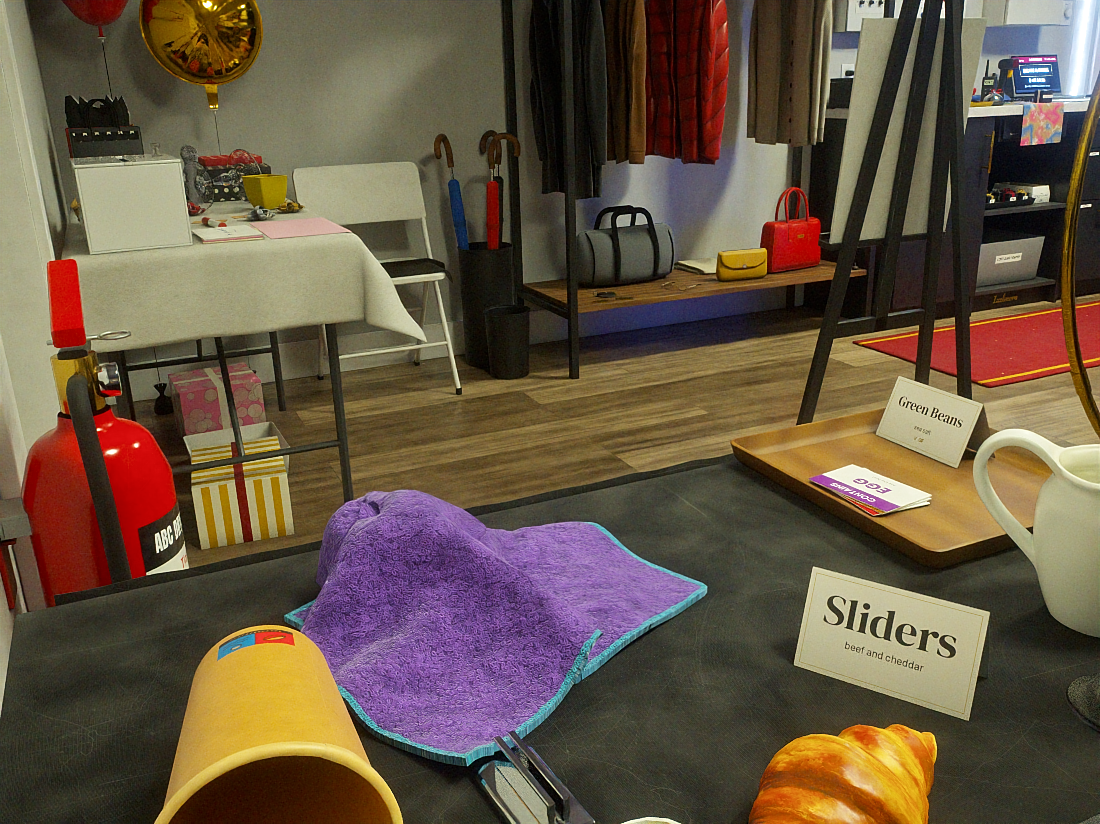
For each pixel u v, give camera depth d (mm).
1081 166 1812
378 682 488
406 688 495
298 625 570
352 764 341
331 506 2556
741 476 772
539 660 505
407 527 538
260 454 2307
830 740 400
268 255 2080
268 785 442
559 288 3850
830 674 512
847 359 3734
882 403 3227
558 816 409
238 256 2057
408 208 3494
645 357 3840
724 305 4439
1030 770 439
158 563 806
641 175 4086
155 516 798
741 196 4326
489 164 3495
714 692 502
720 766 448
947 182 2588
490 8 3623
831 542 659
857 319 2658
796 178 4363
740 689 504
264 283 2087
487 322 3565
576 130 3471
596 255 3762
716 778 440
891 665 496
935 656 485
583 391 3442
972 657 476
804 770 387
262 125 3404
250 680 395
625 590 581
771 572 621
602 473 2719
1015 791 427
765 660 528
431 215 3753
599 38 3265
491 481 2687
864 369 3602
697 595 588
